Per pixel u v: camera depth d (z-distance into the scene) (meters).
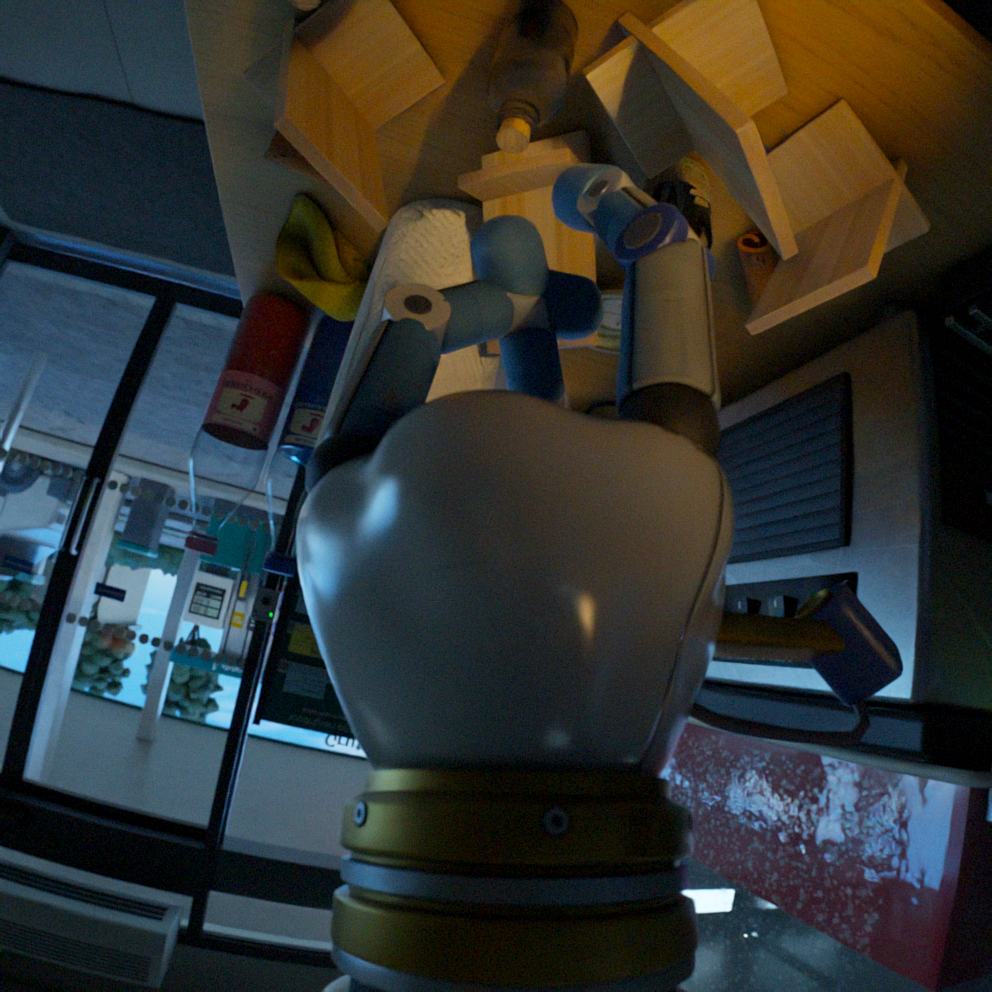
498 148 0.360
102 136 1.489
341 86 0.298
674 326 0.104
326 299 0.497
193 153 1.540
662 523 0.082
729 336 0.510
